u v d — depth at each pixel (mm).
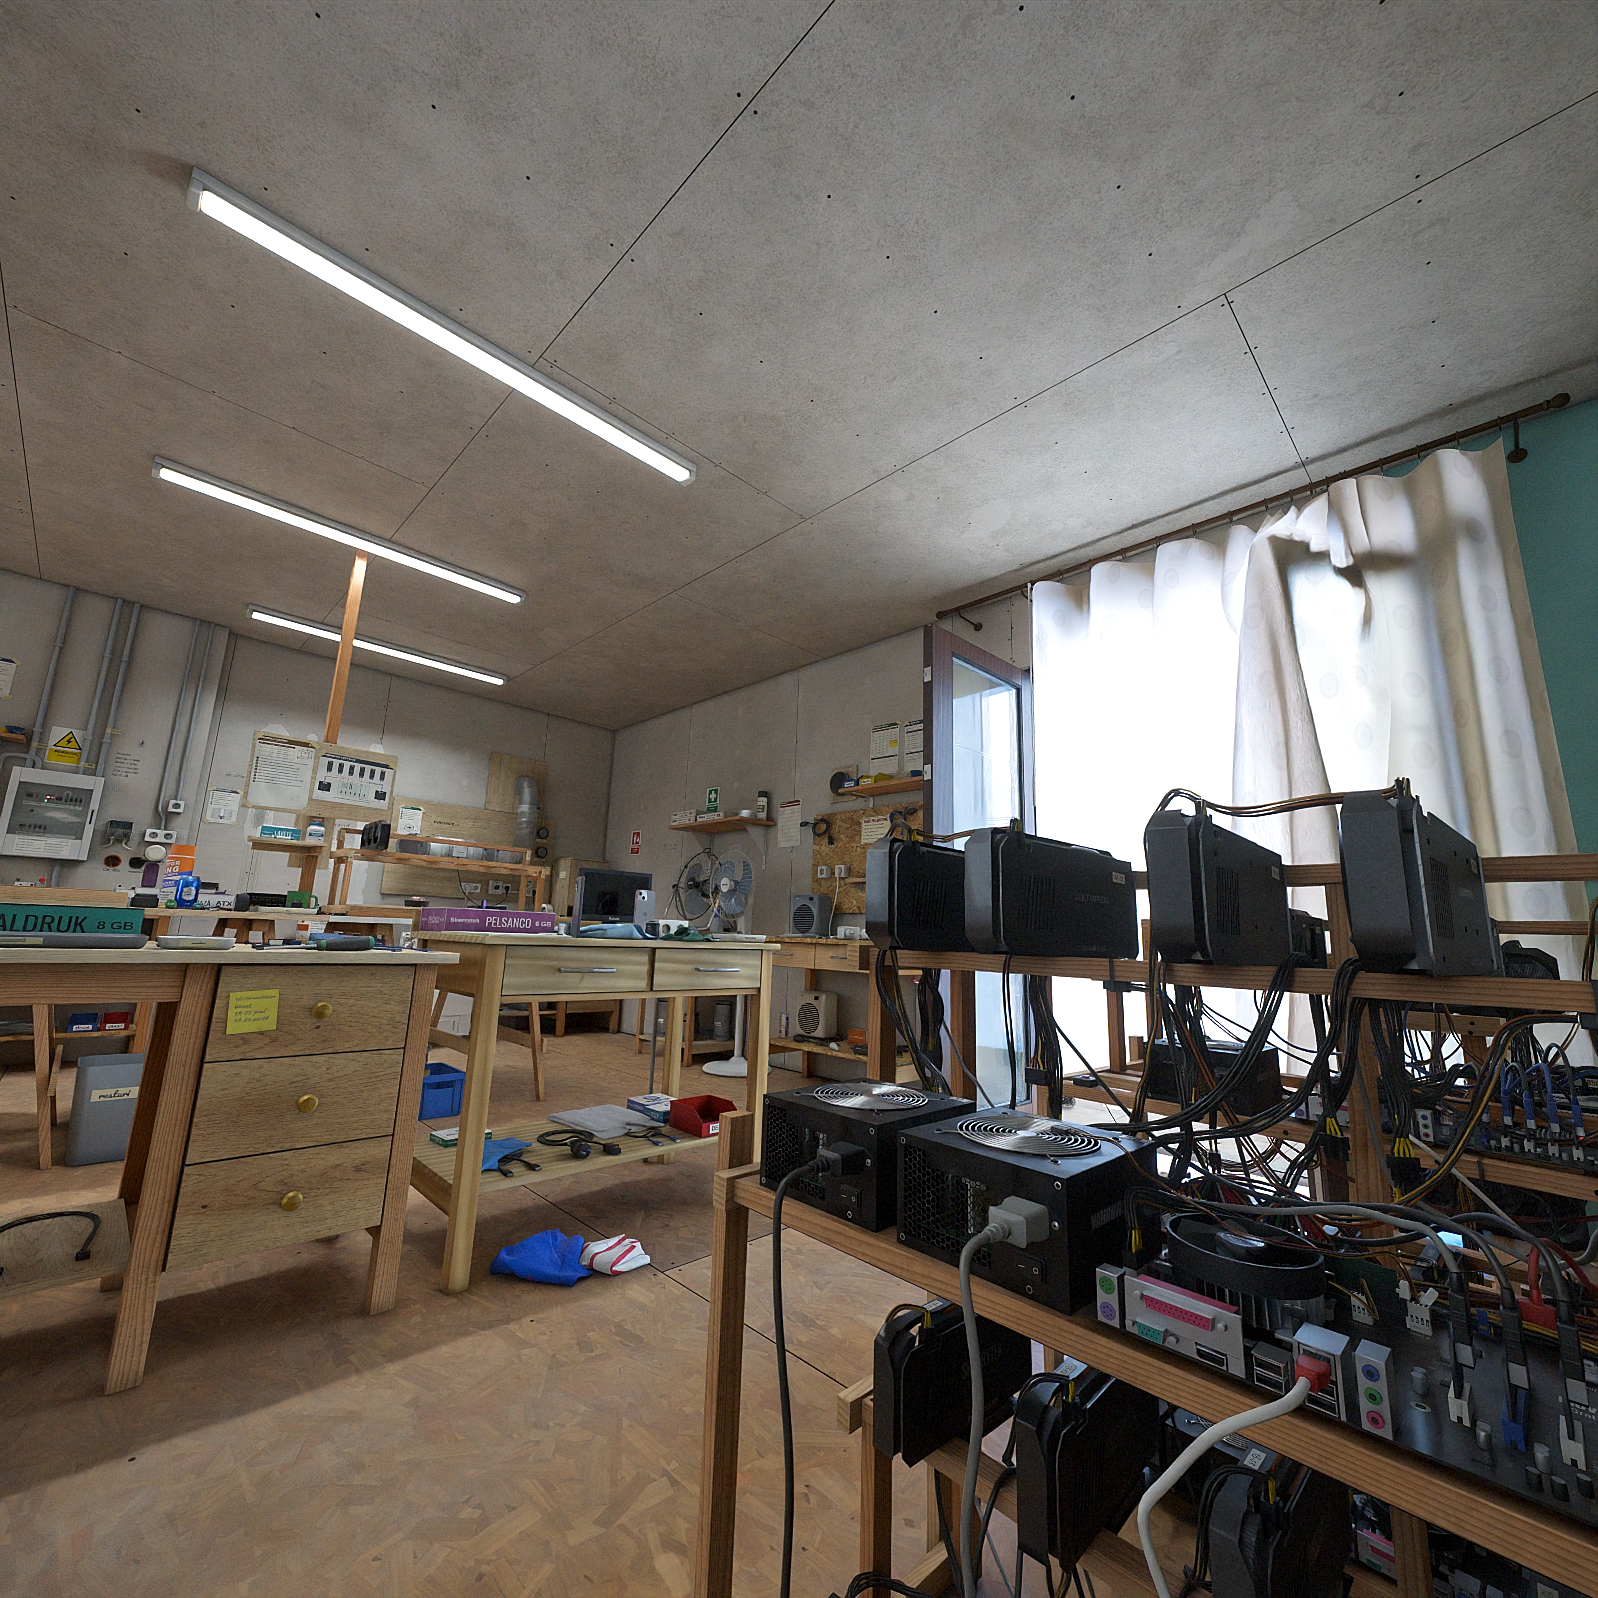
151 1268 1227
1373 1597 860
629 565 3508
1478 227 1745
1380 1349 375
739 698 5185
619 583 3693
